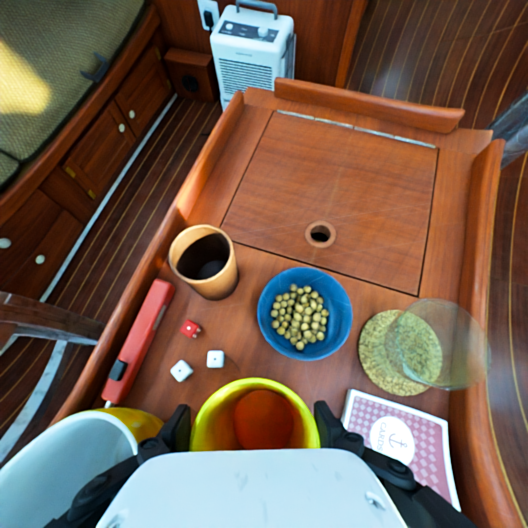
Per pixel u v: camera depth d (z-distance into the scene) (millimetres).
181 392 303
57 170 1053
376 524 88
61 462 232
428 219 367
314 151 419
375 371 297
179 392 303
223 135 417
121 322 311
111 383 292
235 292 343
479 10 1627
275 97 467
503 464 883
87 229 1263
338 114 446
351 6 1043
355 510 90
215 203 393
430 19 1662
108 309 1115
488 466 245
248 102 466
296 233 369
